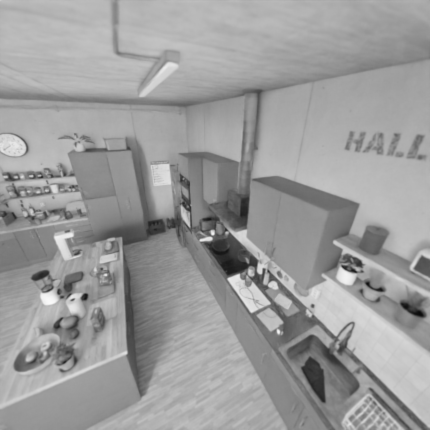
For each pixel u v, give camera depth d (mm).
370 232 1214
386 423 1270
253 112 2053
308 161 1729
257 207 1976
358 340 1595
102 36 769
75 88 2044
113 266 2601
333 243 1464
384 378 1460
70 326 1787
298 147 1800
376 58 991
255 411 1965
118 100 3211
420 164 1076
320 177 1650
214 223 3495
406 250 1204
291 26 672
